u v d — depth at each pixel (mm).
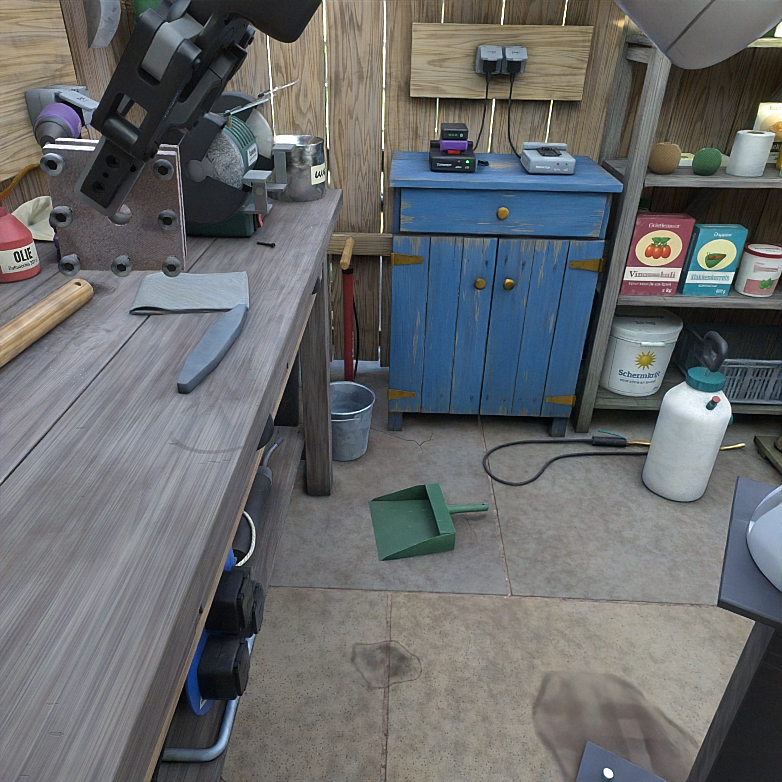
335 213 1424
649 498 1957
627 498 1954
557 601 1604
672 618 1570
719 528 1851
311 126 2145
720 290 2033
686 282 2023
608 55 2019
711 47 289
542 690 1393
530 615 1564
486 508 1816
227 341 810
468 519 1854
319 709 1344
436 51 1984
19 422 667
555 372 2078
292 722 1319
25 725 391
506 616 1560
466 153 1871
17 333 778
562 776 1242
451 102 2096
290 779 1224
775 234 2286
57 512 551
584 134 2134
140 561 504
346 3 1968
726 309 2431
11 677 418
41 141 922
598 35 1993
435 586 1635
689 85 2056
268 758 1257
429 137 2151
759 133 1861
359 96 2095
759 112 1966
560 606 1591
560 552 1750
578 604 1598
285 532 1791
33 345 816
